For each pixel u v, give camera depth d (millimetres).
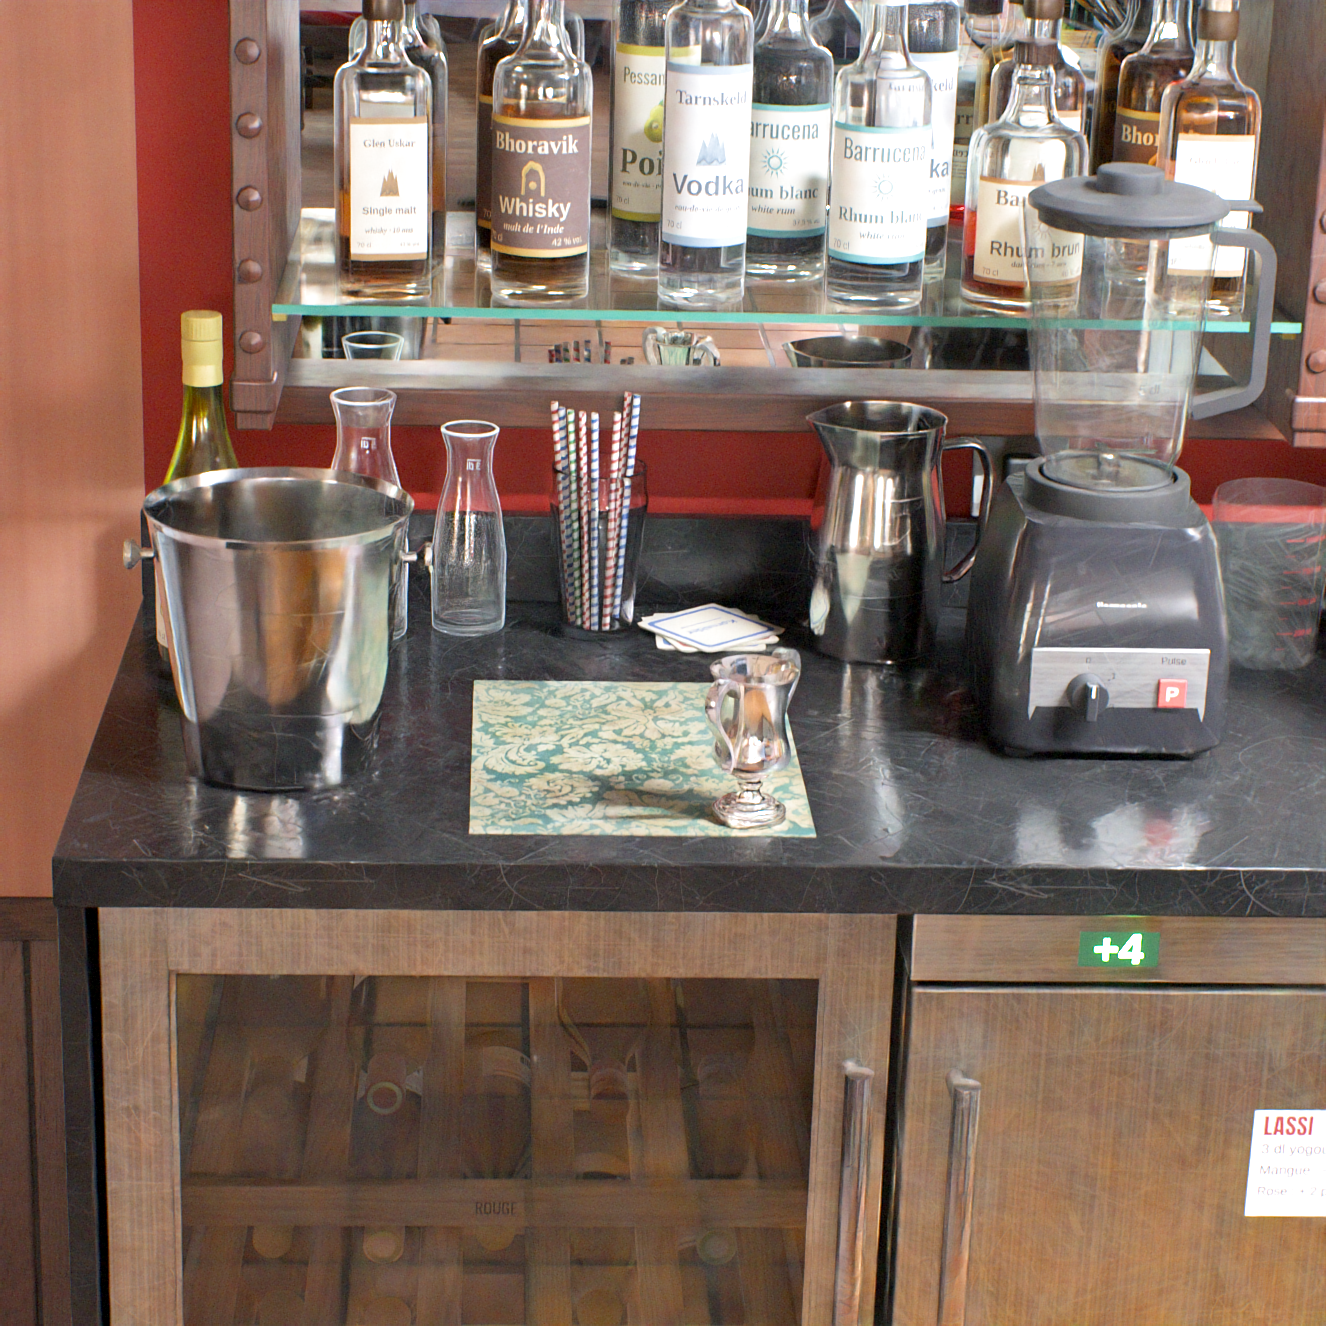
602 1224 2479
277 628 2324
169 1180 2388
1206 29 2554
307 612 2324
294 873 2272
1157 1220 2442
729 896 2294
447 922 2330
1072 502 2484
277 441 2823
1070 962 2366
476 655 2700
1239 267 2595
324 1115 2597
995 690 2499
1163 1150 2422
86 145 2729
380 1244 2600
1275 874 2309
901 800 2412
